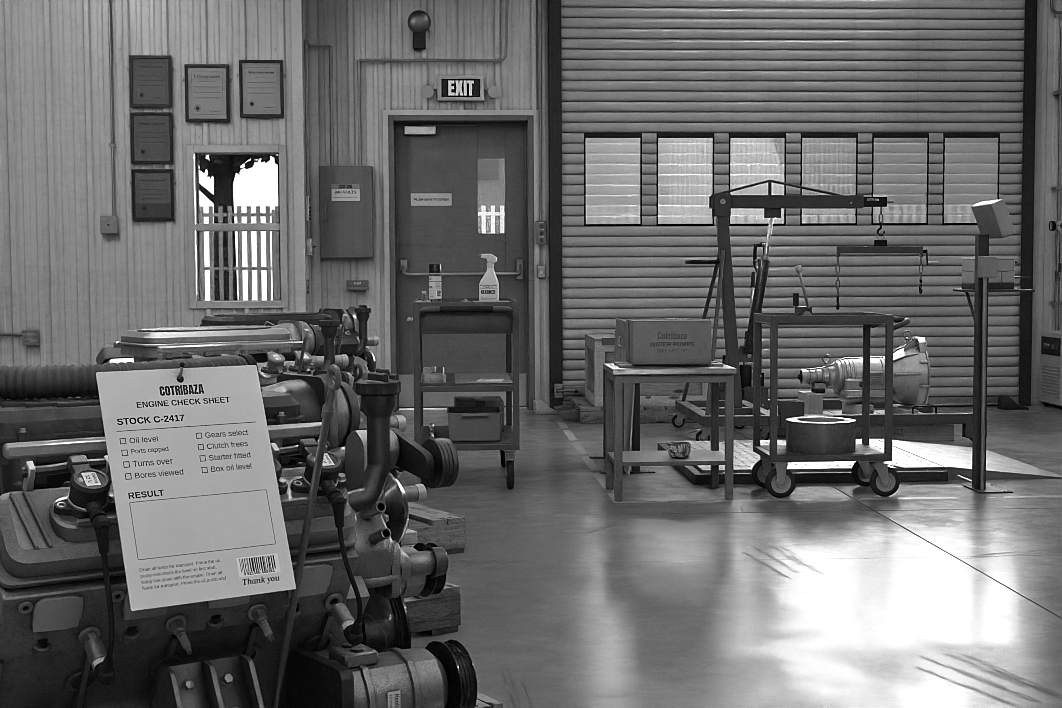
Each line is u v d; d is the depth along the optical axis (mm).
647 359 6824
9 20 10226
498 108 10893
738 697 3720
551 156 10854
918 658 4077
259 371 4187
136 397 1855
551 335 10934
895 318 7019
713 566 5326
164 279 10411
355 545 2126
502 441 7242
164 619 1927
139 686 2015
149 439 1845
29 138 10301
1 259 10334
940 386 11157
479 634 4365
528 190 10935
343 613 2029
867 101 10998
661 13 10863
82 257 10370
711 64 10906
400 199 11047
